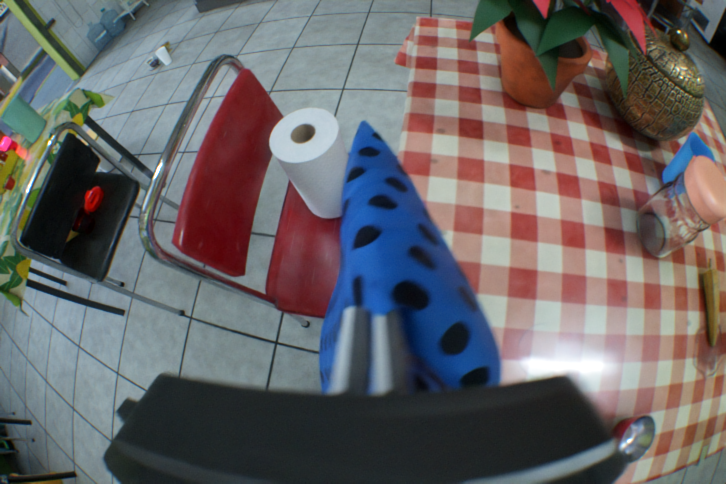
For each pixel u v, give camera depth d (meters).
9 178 0.659
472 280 0.348
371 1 1.789
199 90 0.425
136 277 1.313
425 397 0.054
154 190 0.368
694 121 0.245
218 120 0.460
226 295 1.204
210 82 0.443
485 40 0.483
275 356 1.092
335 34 1.680
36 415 1.127
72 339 1.266
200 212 0.431
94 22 2.399
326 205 0.669
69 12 1.938
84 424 1.078
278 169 1.368
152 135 1.654
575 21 0.211
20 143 0.821
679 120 0.257
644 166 0.350
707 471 0.431
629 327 0.286
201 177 0.432
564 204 0.357
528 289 0.332
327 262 0.696
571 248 0.337
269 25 1.863
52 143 0.535
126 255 1.371
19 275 0.655
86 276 0.760
